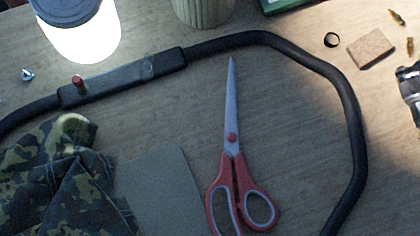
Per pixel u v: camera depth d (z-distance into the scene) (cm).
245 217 68.9
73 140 71.4
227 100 72.7
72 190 67.9
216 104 73.5
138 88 74.1
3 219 68.5
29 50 75.3
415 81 69.7
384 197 70.8
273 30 75.6
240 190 69.7
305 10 76.1
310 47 75.0
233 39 73.7
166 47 75.2
